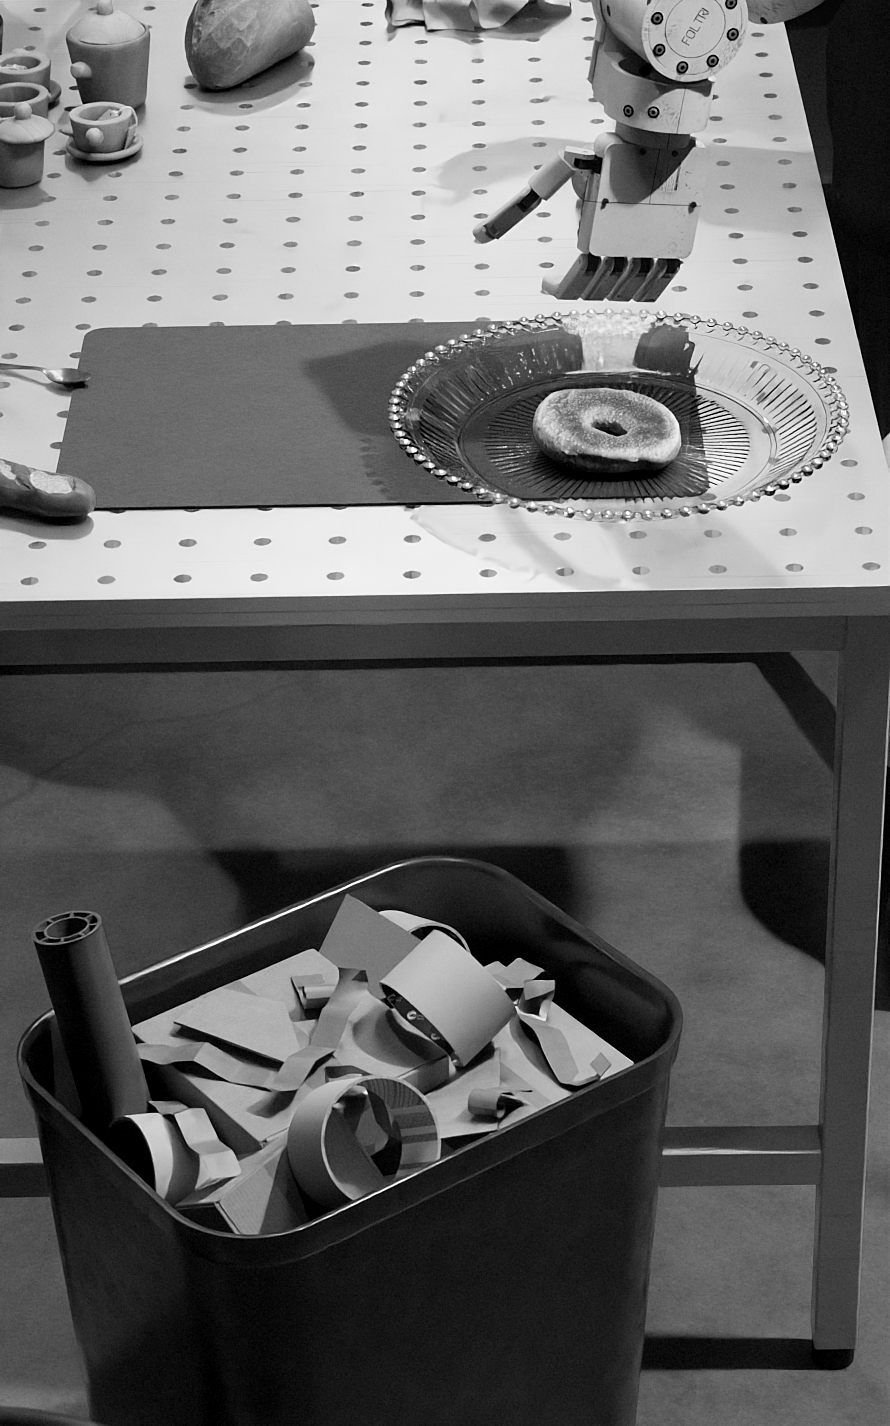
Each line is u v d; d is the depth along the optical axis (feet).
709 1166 8.505
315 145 9.863
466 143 9.853
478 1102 7.273
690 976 10.324
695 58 7.655
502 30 10.624
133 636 7.717
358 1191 7.169
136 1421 7.556
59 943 7.220
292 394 8.468
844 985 8.218
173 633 7.713
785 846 10.915
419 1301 7.197
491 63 10.388
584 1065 7.522
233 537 7.859
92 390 8.509
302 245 9.262
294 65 10.406
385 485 8.045
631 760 11.372
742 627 7.703
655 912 10.615
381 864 10.874
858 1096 8.391
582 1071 7.503
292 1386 7.089
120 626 7.666
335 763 11.394
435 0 10.612
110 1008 7.300
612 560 7.729
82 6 10.875
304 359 8.637
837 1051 8.320
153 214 9.460
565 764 11.359
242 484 8.064
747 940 10.478
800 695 11.704
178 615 7.651
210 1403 7.166
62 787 11.303
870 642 7.723
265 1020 7.528
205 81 10.186
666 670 11.866
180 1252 6.962
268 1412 7.122
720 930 10.526
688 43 7.633
